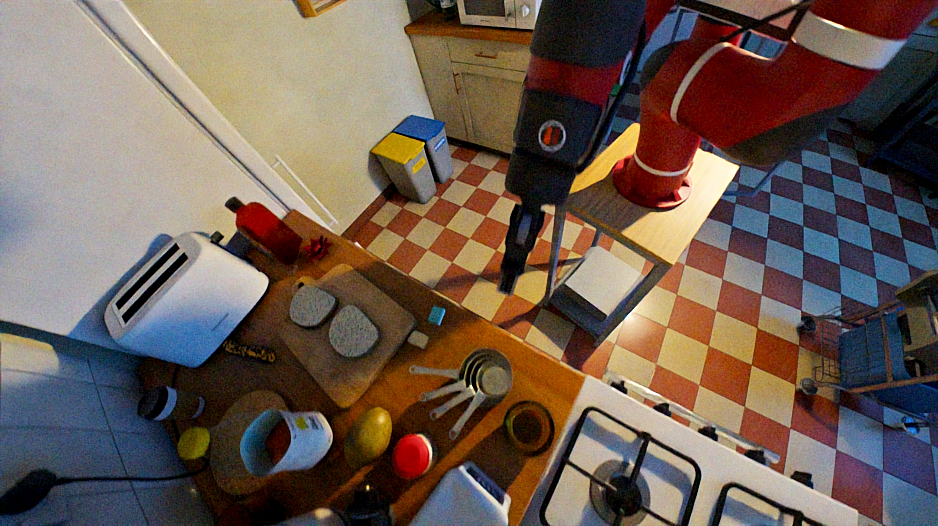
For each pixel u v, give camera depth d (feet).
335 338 1.846
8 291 1.284
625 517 1.338
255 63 3.596
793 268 4.584
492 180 6.749
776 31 1.158
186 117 1.826
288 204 2.743
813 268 4.521
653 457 1.473
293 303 2.040
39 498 0.854
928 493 2.674
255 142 4.001
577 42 0.706
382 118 5.821
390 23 5.072
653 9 0.984
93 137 1.430
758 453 1.479
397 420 1.617
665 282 4.817
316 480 1.483
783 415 3.492
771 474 1.326
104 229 1.620
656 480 1.413
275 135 4.206
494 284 5.256
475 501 1.055
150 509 1.188
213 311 1.869
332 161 5.236
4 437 0.974
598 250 4.428
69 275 1.518
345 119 5.122
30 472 0.871
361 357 1.796
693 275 4.808
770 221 5.149
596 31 0.688
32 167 1.240
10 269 1.271
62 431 1.172
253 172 2.358
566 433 1.604
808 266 4.555
